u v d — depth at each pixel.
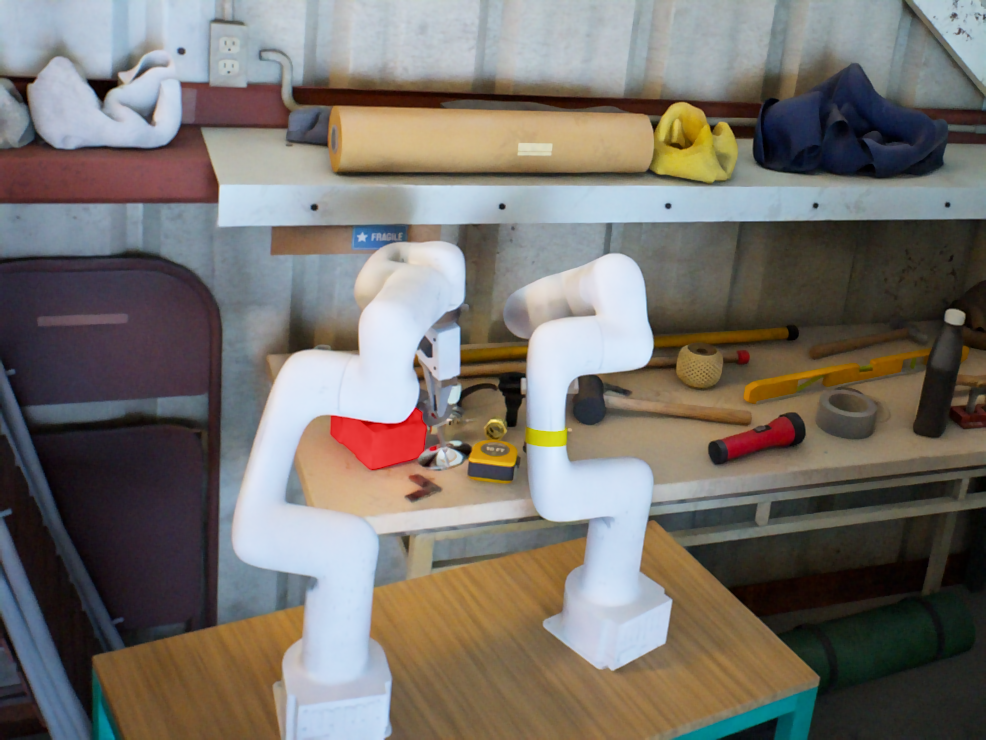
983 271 3.286
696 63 2.744
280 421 1.681
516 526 2.227
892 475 2.551
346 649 1.671
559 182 2.348
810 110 2.597
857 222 3.061
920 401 2.594
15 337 2.304
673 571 2.152
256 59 2.362
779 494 2.455
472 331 2.761
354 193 2.174
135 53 2.292
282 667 1.691
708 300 2.956
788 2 2.818
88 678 2.183
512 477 2.205
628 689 1.866
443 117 2.248
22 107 2.092
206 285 2.464
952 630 3.195
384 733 1.706
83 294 2.337
